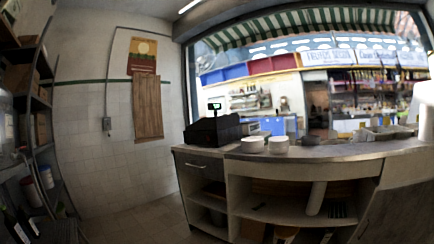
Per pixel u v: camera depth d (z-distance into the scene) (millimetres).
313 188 556
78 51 898
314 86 5721
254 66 5253
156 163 1816
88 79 1093
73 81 920
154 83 1791
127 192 1411
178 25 1922
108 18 1120
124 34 1395
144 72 1711
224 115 965
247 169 688
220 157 769
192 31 1822
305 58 3687
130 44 1495
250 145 695
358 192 387
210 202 976
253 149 691
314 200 530
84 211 831
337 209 439
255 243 733
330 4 658
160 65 1912
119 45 1370
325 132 4770
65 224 238
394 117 1382
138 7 1340
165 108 1983
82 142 1036
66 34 661
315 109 6028
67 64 805
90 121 1141
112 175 1297
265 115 4905
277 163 586
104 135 1283
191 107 2389
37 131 401
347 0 459
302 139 687
